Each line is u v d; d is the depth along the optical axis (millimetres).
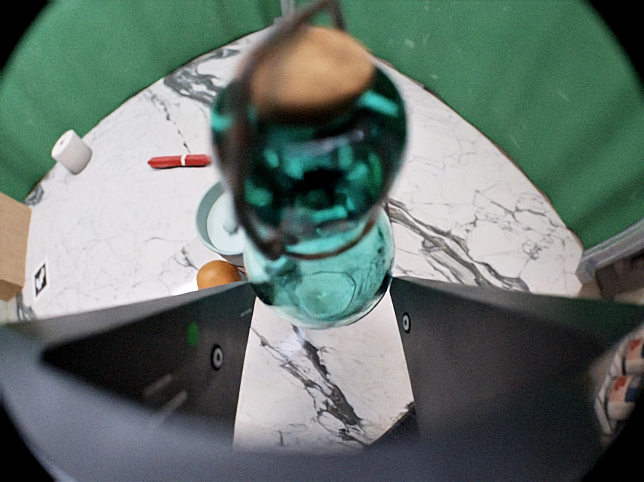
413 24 325
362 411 227
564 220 293
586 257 253
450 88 366
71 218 338
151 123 412
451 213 310
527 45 196
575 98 185
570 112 203
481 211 310
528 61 212
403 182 330
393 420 220
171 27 400
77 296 280
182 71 486
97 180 367
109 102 429
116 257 303
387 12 350
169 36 415
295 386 240
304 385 240
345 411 228
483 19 223
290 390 239
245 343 93
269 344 258
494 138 355
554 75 193
